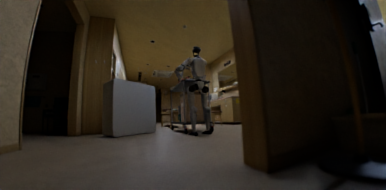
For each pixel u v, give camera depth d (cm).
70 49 296.8
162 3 245.2
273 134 55.8
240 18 65.4
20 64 96.5
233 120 356.2
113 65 310.0
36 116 257.5
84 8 226.8
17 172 50.3
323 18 92.7
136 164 71.0
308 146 63.8
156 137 178.4
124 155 89.9
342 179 37.2
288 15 73.1
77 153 93.8
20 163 62.6
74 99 214.2
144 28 315.7
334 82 83.3
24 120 247.8
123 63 478.5
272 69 60.8
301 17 78.7
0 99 77.7
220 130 233.8
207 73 549.4
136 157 84.7
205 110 195.2
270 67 60.5
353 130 57.9
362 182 32.8
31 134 219.9
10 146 84.2
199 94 224.0
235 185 44.4
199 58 196.1
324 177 41.1
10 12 79.9
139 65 538.4
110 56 263.4
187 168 63.4
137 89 224.2
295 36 72.2
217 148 101.6
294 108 62.9
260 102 55.5
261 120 54.9
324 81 77.8
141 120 224.3
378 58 93.1
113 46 273.9
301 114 64.4
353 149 57.9
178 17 285.4
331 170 42.7
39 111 260.8
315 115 69.1
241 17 64.7
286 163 55.9
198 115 218.3
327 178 40.0
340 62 92.5
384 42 110.8
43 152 91.9
